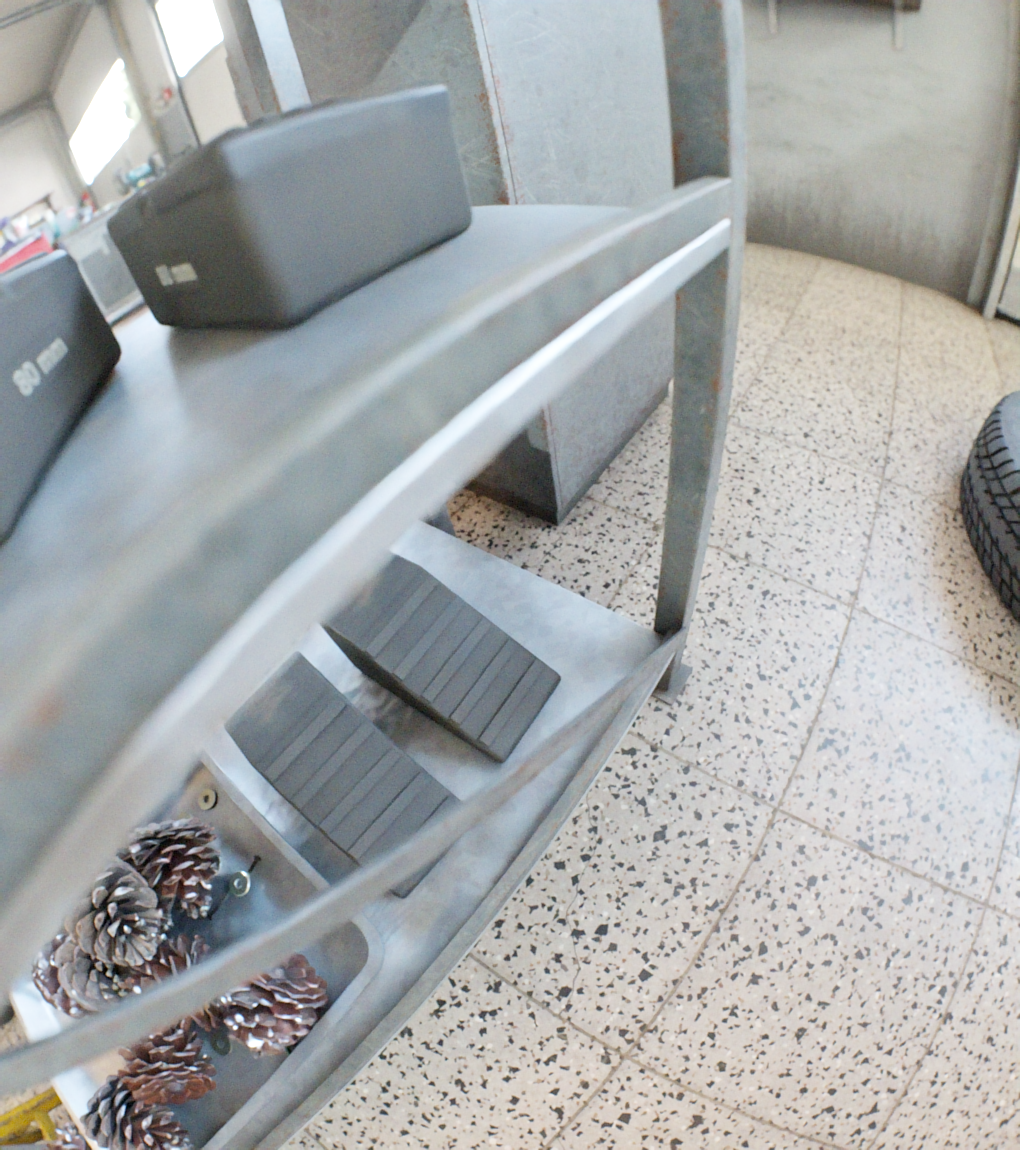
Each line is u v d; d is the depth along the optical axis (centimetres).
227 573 7.2
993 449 52.4
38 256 14.7
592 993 37.8
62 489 13.4
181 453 12.4
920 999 28.1
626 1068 32.1
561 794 40.6
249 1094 24.6
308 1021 25.9
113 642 5.9
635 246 13.1
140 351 21.9
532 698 45.0
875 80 80.7
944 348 95.3
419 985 30.2
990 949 28.2
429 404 9.4
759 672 56.2
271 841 36.7
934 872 36.2
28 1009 24.8
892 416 81.0
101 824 6.3
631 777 51.5
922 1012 27.1
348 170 14.7
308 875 34.6
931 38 58.1
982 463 55.3
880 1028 27.8
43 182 374.1
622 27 37.1
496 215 23.3
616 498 78.1
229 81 199.0
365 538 9.5
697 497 33.4
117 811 6.6
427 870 37.1
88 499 12.3
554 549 73.7
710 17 11.6
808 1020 31.0
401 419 9.0
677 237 15.1
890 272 125.6
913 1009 27.7
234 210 12.6
